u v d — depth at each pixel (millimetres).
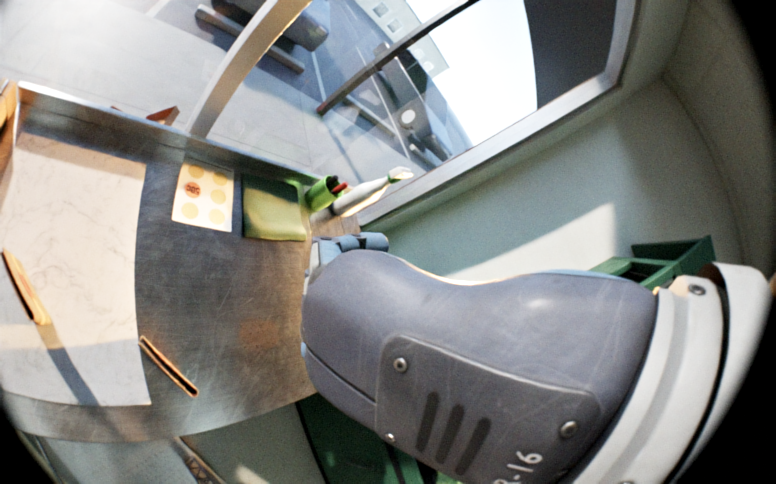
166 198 402
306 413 999
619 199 846
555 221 1068
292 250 619
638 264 518
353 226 887
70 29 583
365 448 755
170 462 367
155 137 407
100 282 233
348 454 793
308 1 339
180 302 343
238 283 458
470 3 1887
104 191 290
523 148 1076
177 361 283
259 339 430
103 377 162
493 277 1226
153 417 190
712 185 395
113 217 293
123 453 245
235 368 358
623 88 719
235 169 583
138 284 292
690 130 512
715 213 369
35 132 161
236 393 329
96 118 285
